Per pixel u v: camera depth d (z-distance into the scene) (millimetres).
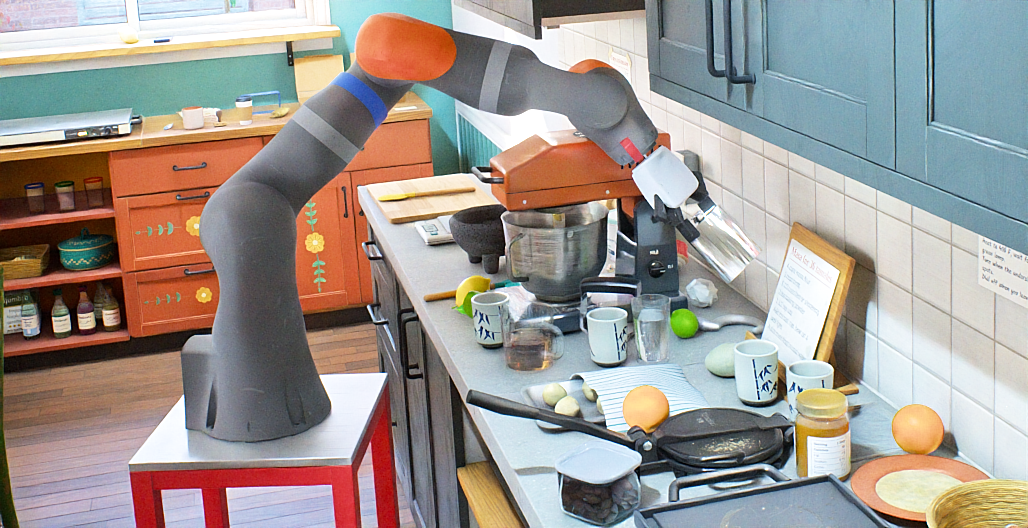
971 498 1700
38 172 5380
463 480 2632
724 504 1745
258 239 2275
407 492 3594
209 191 5108
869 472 1884
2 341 3263
